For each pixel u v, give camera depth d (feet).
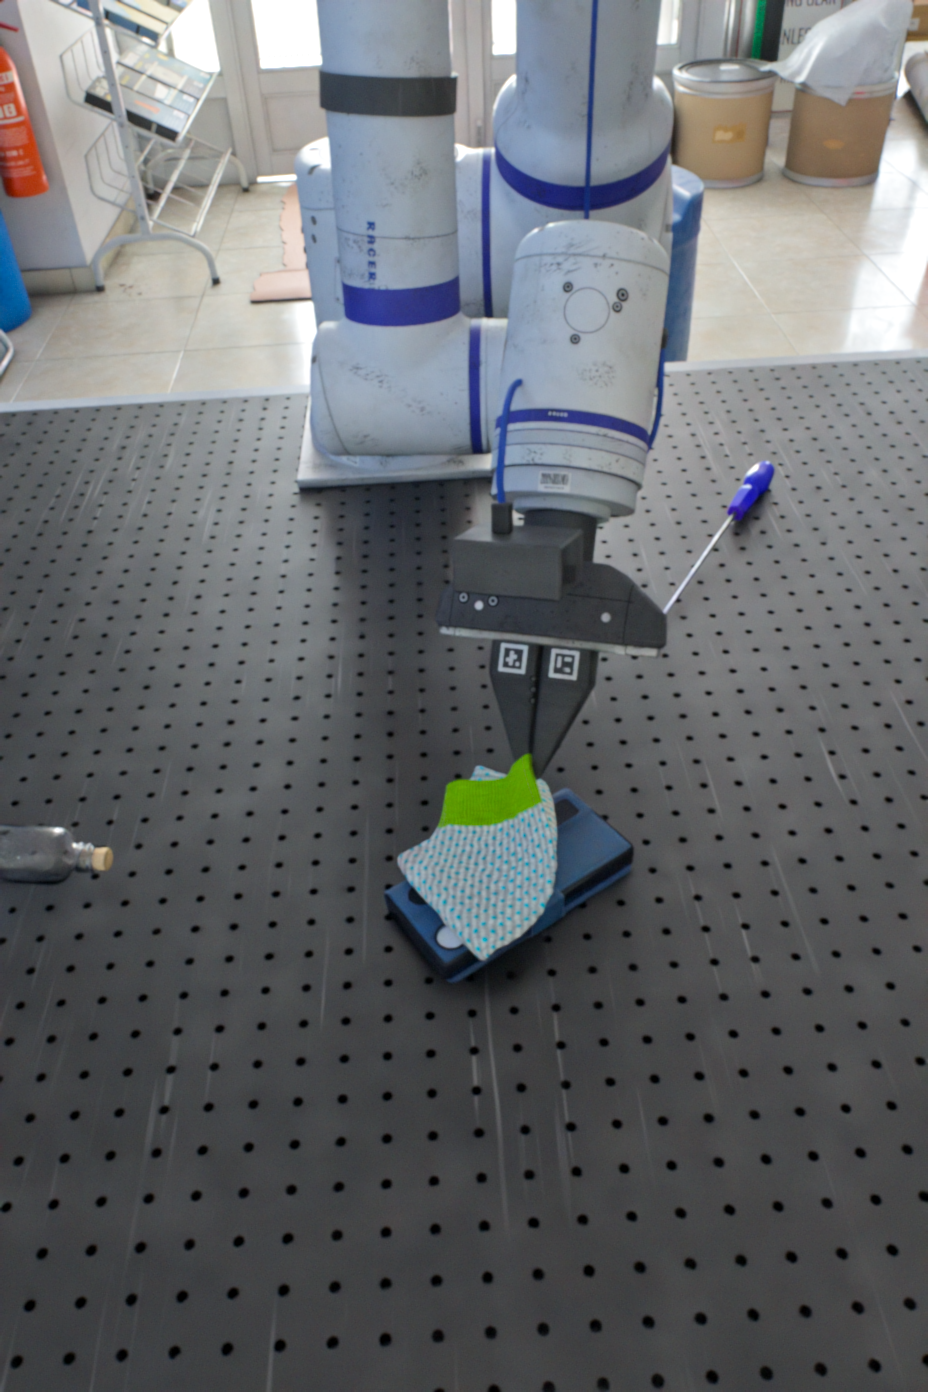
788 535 3.332
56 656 3.026
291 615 3.126
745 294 11.178
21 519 3.598
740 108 13.302
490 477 3.676
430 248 2.404
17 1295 1.748
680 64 13.833
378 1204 1.837
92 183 11.335
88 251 11.955
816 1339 1.652
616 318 2.123
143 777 2.646
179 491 3.694
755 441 3.789
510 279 3.293
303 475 3.667
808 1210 1.799
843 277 11.429
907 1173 1.838
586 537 2.233
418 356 2.520
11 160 10.692
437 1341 1.708
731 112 13.325
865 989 2.113
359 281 2.449
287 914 2.311
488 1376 1.633
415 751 2.675
